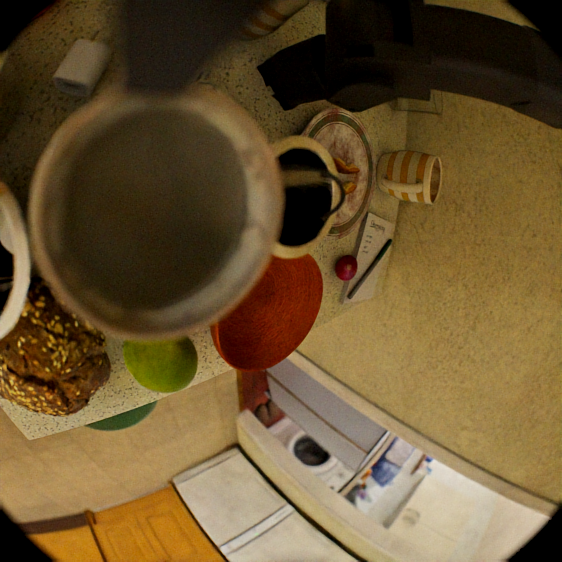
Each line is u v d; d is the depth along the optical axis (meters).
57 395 0.107
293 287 0.257
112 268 0.131
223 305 0.093
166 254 0.157
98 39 0.074
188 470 1.436
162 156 0.139
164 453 1.219
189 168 0.147
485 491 1.315
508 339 0.324
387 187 0.302
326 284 0.342
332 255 0.328
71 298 0.053
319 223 0.189
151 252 0.155
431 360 0.469
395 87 0.107
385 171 0.317
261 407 1.673
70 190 0.100
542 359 0.262
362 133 0.264
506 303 0.323
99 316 0.062
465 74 0.073
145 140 0.123
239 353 0.223
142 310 0.084
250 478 1.400
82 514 0.792
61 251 0.055
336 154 0.257
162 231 0.161
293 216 0.210
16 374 0.085
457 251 0.389
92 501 0.874
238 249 0.106
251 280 0.097
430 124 0.356
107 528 0.771
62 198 0.093
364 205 0.318
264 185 0.092
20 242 0.061
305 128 0.205
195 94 0.057
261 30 0.123
